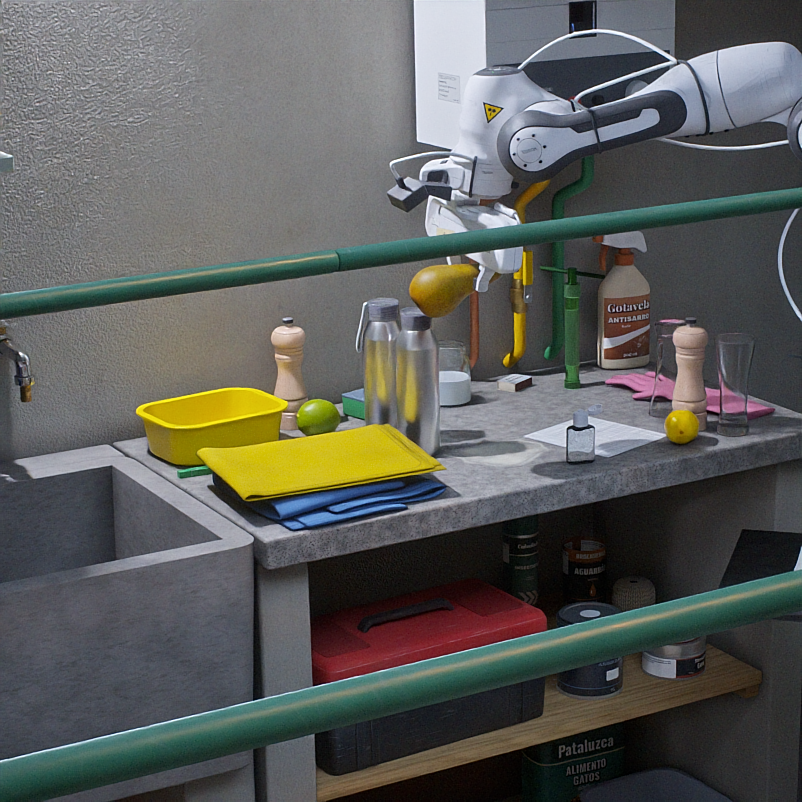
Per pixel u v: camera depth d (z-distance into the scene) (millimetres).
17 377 3052
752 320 3901
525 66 3255
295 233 3393
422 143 3468
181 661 2836
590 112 2828
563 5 3266
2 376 3207
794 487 3349
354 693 240
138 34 3181
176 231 3291
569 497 3083
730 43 3725
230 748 233
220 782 2978
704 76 2827
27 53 3104
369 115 3407
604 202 3674
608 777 3738
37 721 2753
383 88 3408
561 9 3265
